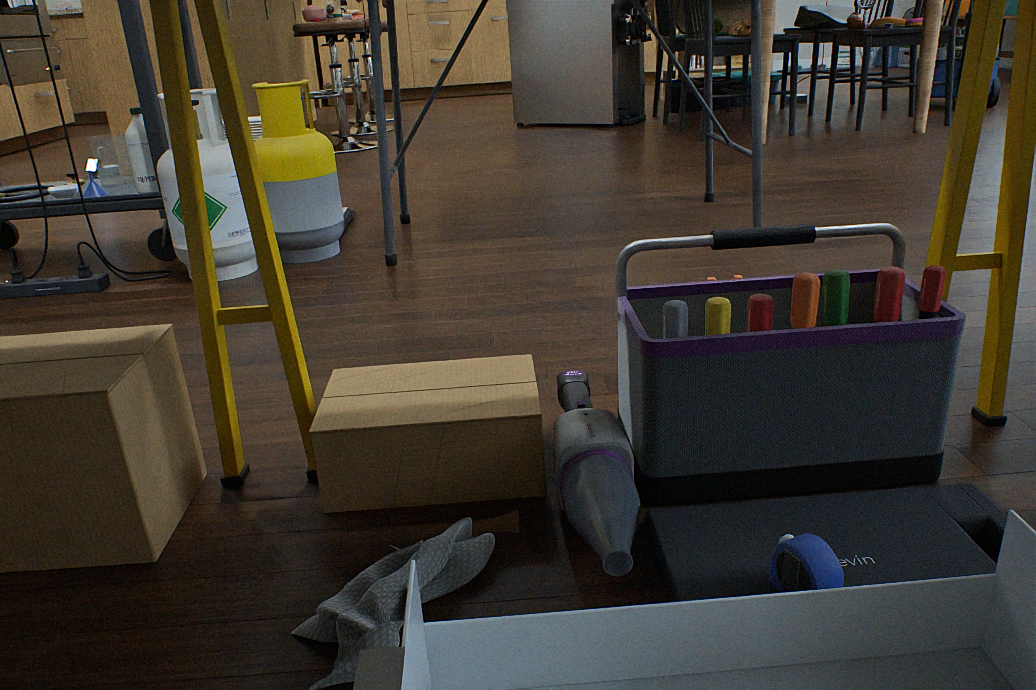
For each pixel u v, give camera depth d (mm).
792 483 1036
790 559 799
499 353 1551
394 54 2400
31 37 5480
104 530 973
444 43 6644
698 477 1026
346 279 2072
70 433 922
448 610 882
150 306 1965
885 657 704
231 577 958
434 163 3694
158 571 977
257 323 1799
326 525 1048
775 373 978
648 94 6083
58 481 945
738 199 2641
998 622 677
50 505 957
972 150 1025
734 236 1085
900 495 981
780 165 3145
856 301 1165
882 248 2036
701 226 2347
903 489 992
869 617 686
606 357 1501
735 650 693
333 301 1911
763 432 1008
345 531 1033
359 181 3384
